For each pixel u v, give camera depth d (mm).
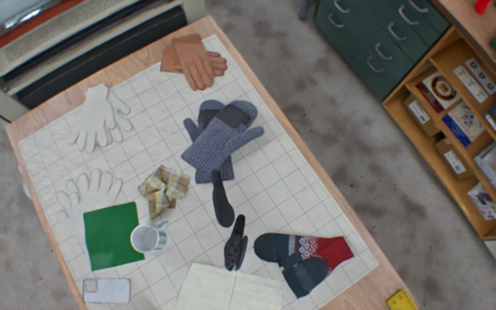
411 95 1811
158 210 912
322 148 1940
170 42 1111
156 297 873
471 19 1156
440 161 1838
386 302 873
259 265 903
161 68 1068
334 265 880
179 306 863
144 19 1109
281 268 901
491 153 1490
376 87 1911
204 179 946
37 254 1730
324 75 2086
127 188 959
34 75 1030
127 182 964
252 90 1060
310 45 2151
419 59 1493
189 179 969
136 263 898
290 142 1010
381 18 1551
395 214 1832
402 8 1381
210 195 957
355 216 947
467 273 1737
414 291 1709
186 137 1009
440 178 1813
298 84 2063
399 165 1918
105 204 925
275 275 896
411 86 1669
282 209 949
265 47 2140
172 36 1118
